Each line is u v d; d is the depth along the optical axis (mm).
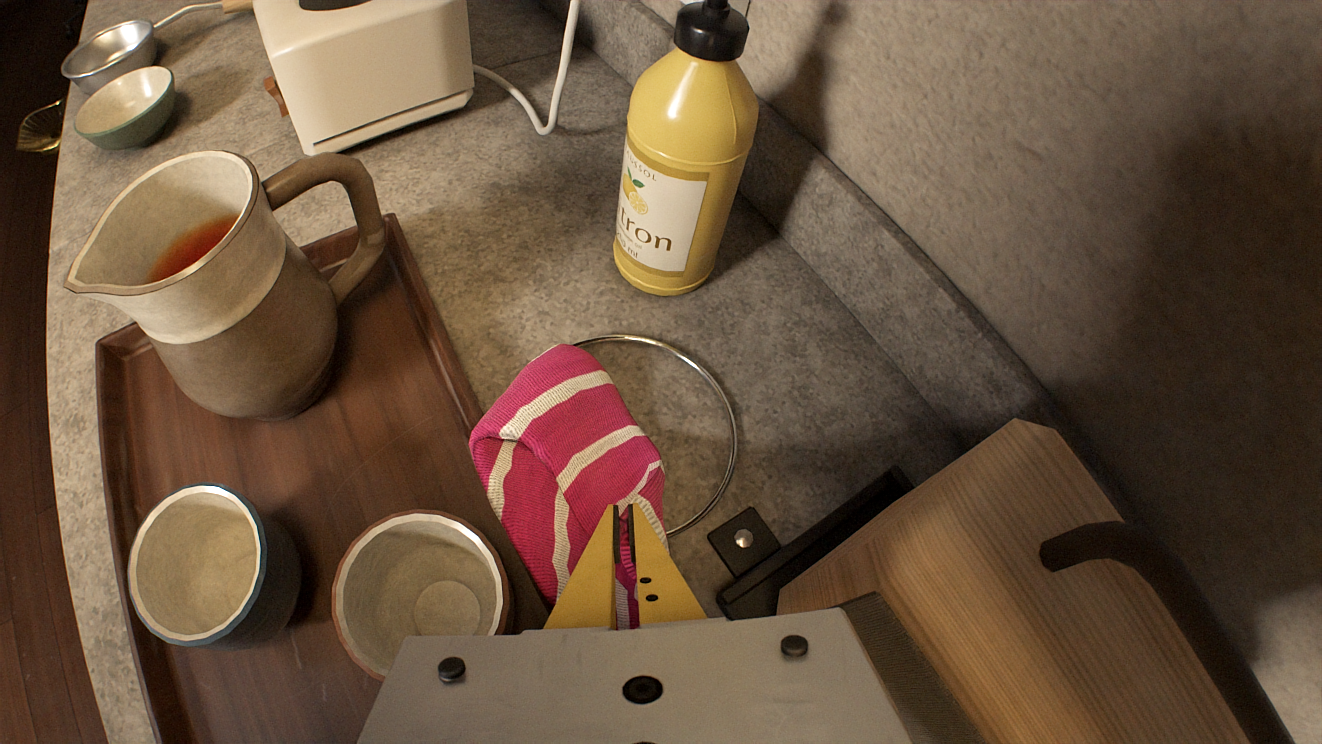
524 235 367
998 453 180
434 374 305
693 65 235
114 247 187
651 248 318
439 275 344
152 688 196
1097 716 133
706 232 310
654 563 187
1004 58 215
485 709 105
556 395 278
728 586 264
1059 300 248
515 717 104
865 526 260
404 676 114
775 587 272
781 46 323
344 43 309
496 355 323
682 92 241
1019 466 170
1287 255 147
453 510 272
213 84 421
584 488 271
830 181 329
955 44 231
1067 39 186
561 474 268
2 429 1015
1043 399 271
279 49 288
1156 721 133
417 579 244
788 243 392
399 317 319
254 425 276
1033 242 247
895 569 158
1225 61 139
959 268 294
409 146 397
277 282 219
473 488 279
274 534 209
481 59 461
